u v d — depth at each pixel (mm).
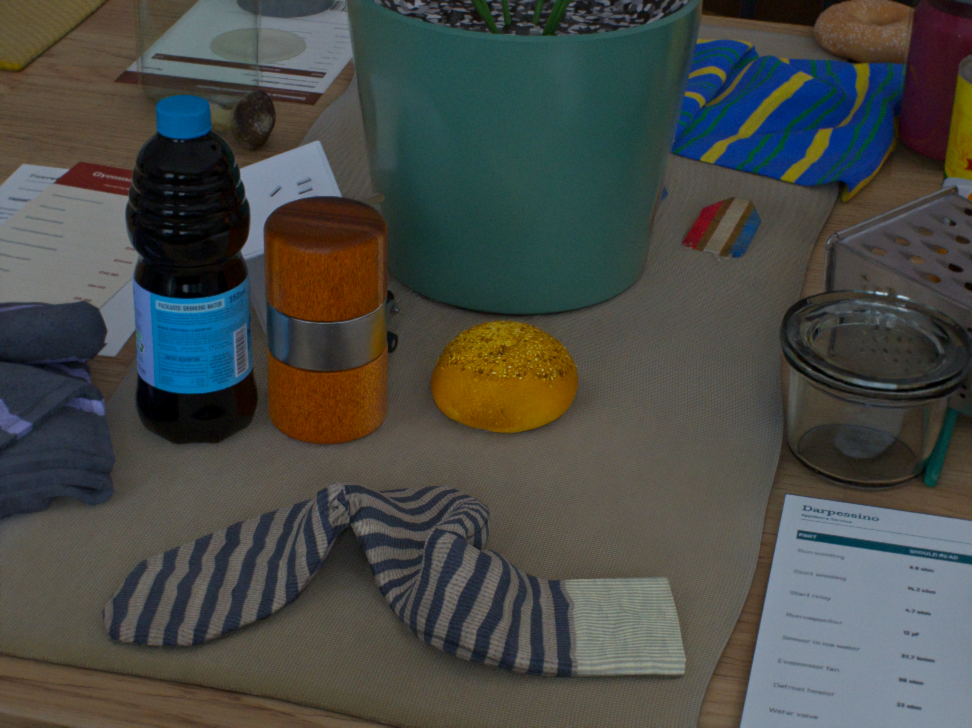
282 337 1003
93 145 1340
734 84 1420
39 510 965
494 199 1103
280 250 980
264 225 995
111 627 884
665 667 872
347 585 926
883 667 883
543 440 1038
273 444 1026
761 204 1287
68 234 1223
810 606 919
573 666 868
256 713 851
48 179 1291
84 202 1262
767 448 1032
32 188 1279
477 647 864
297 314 991
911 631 906
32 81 1430
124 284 1171
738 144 1346
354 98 1407
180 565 919
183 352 993
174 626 880
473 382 1034
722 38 1537
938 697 866
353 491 922
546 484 1002
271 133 1366
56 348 1041
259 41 1504
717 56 1439
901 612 917
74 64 1460
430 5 1179
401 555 927
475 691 863
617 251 1146
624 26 1160
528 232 1114
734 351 1123
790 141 1350
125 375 1079
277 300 995
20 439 979
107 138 1350
